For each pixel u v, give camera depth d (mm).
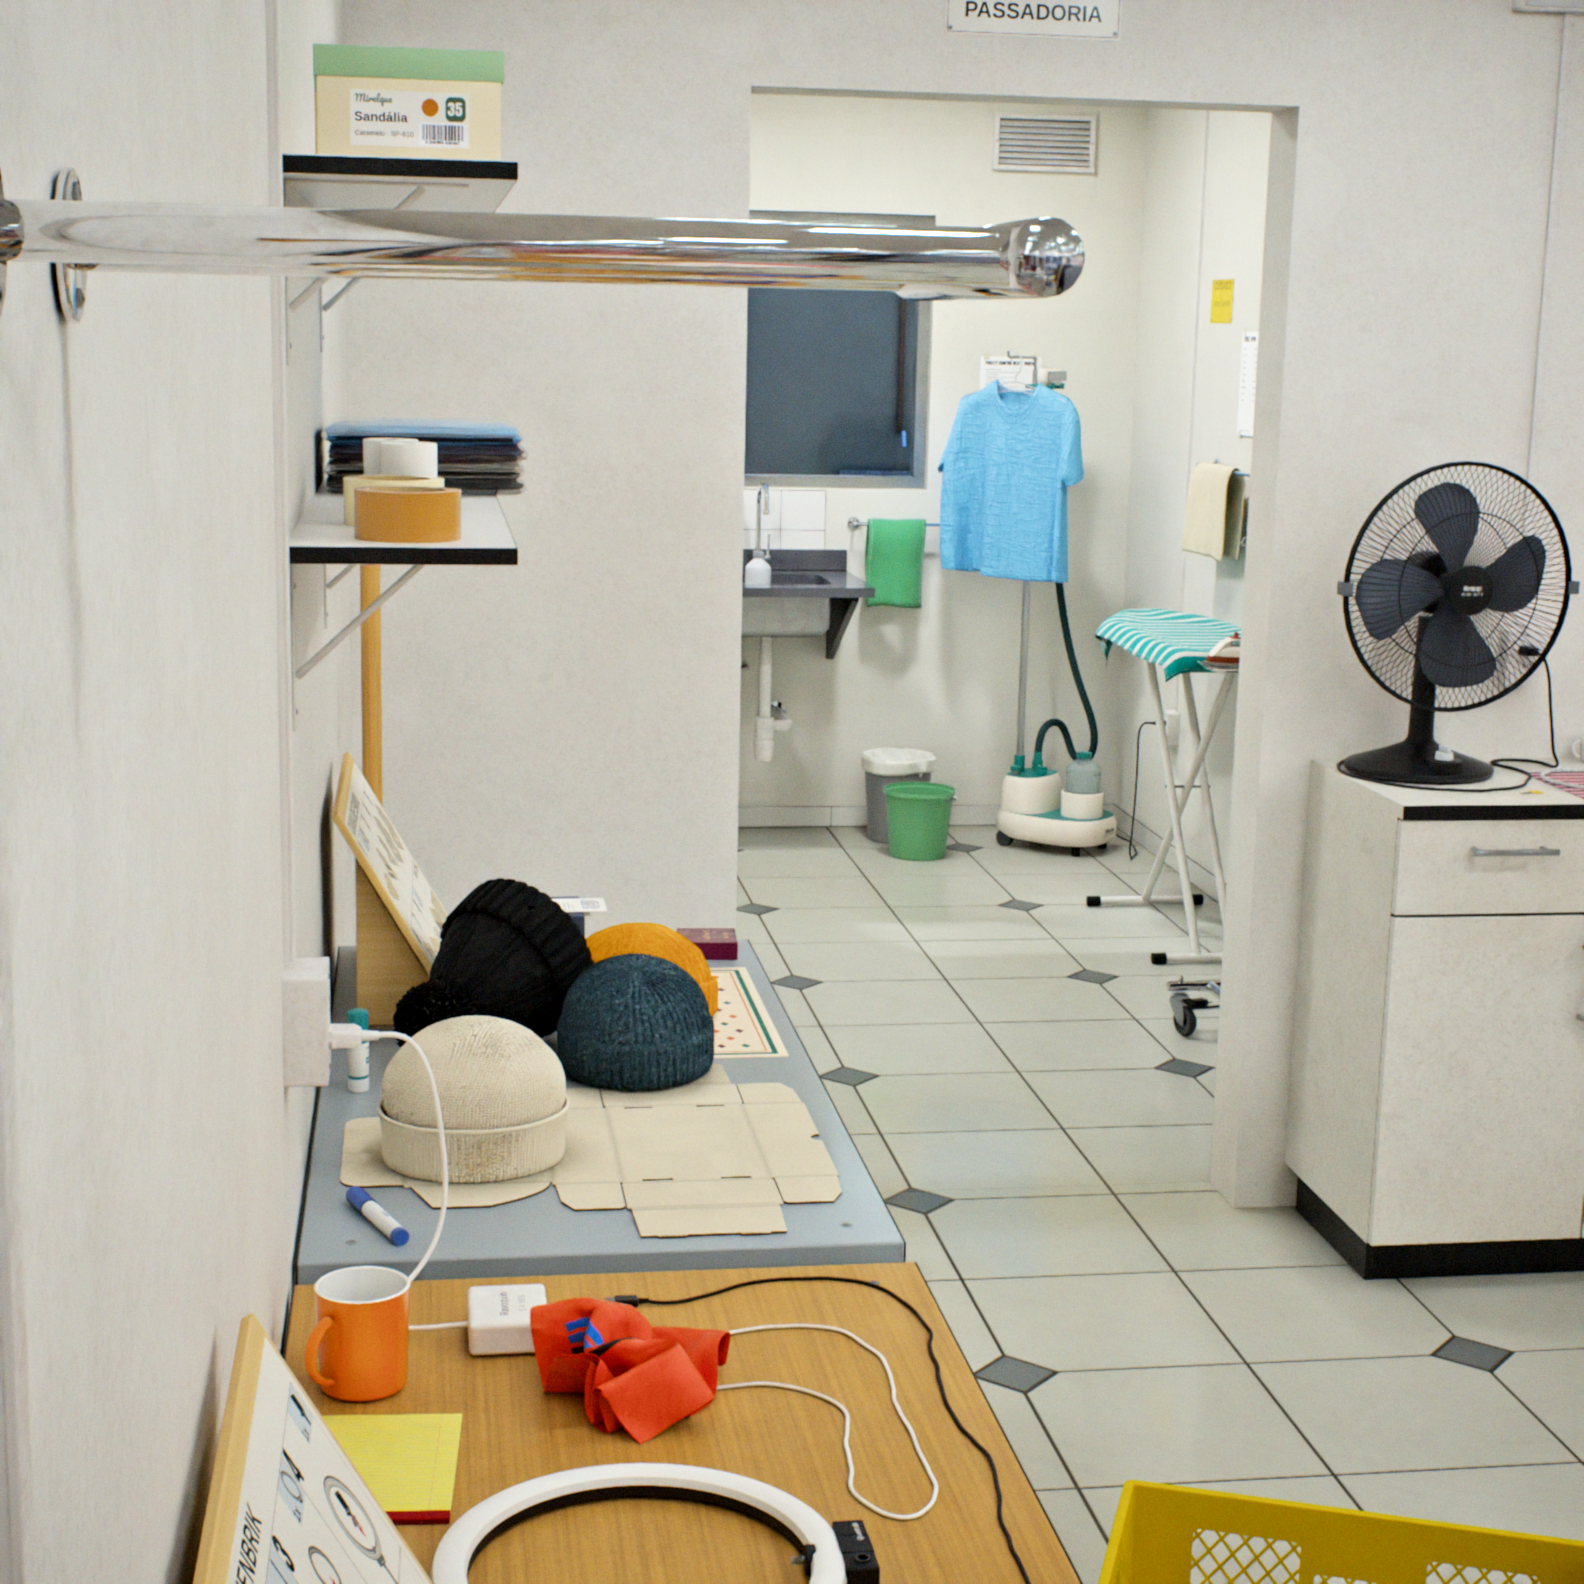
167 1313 1221
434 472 2602
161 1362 1192
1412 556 4420
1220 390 7254
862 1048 5752
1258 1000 4683
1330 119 4374
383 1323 2010
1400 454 4515
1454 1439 3784
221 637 1572
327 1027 2216
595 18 4150
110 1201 1005
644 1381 1969
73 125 920
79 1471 911
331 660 3407
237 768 1697
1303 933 4648
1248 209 6997
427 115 2256
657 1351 2003
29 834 807
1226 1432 3790
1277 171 4476
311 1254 2339
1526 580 4381
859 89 4239
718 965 3417
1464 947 4240
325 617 3179
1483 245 4462
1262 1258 4505
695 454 4318
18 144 794
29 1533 730
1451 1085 4288
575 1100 2806
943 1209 4718
